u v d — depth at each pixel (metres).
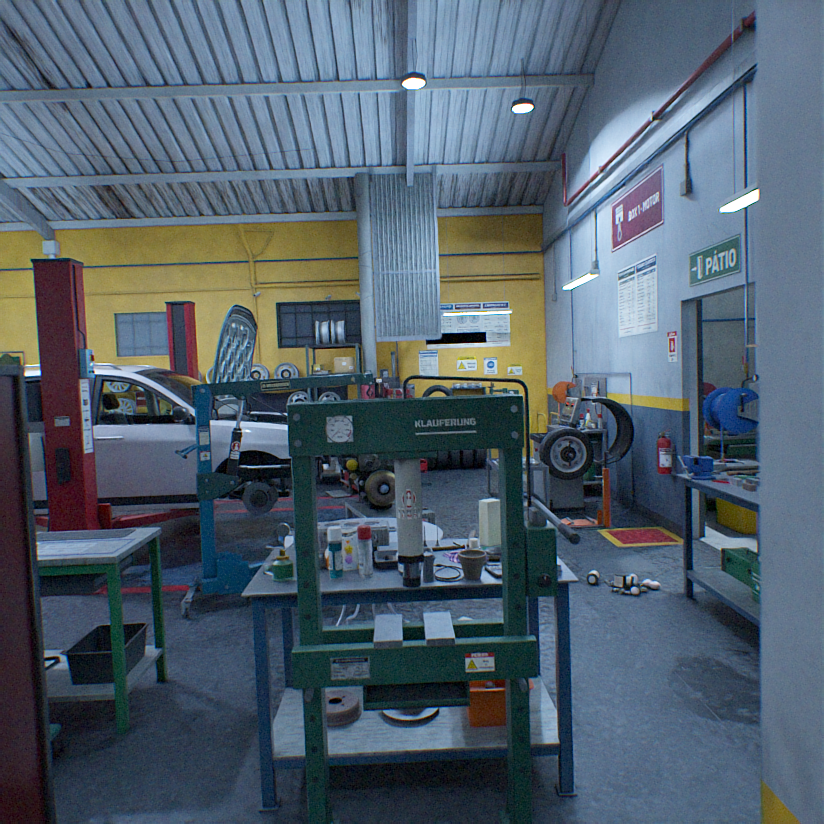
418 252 10.402
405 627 2.186
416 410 1.999
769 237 0.474
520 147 10.156
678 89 5.895
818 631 0.435
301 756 2.596
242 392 5.143
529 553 2.062
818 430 0.427
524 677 2.043
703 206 5.721
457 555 2.877
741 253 5.129
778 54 0.455
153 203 11.234
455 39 7.969
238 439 5.134
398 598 2.569
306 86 8.513
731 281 5.297
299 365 11.821
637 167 7.116
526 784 2.109
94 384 6.384
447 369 11.884
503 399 2.003
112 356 11.739
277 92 8.509
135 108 8.872
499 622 2.194
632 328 7.532
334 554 2.652
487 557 2.875
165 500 6.276
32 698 1.469
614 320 8.152
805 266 0.434
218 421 6.290
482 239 11.769
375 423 1.999
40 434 5.456
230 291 11.722
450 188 11.140
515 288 11.830
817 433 0.429
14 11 7.313
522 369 11.914
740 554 4.528
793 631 0.464
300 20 7.577
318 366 10.447
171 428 6.210
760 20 0.475
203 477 5.015
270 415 7.859
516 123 9.507
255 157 10.022
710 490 4.337
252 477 6.624
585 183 8.796
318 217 11.596
